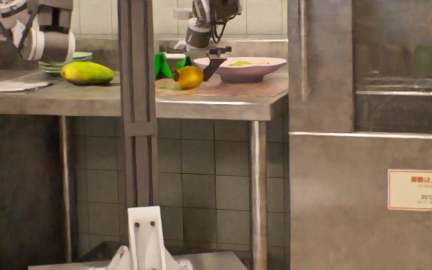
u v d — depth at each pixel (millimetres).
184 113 2261
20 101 2377
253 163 2262
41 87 2515
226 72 2522
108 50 2886
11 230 2771
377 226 2277
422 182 2230
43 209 2951
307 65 2207
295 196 2323
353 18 2229
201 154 2915
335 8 2223
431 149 2212
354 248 2302
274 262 2905
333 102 2260
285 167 2847
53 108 2355
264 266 2301
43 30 1806
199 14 2167
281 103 2298
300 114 2287
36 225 2912
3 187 2722
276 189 2866
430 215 2237
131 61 1918
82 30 2960
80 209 3060
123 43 1900
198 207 2945
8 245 2756
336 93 2254
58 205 3045
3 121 2712
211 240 2951
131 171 1943
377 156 2251
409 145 2225
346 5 2215
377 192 2264
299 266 2348
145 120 1932
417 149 2222
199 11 2154
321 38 2243
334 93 2256
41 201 2938
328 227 2312
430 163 2218
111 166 3005
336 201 2296
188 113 2258
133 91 1927
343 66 2239
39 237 2932
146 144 1940
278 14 2780
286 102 2343
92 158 3019
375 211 2273
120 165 2996
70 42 1822
